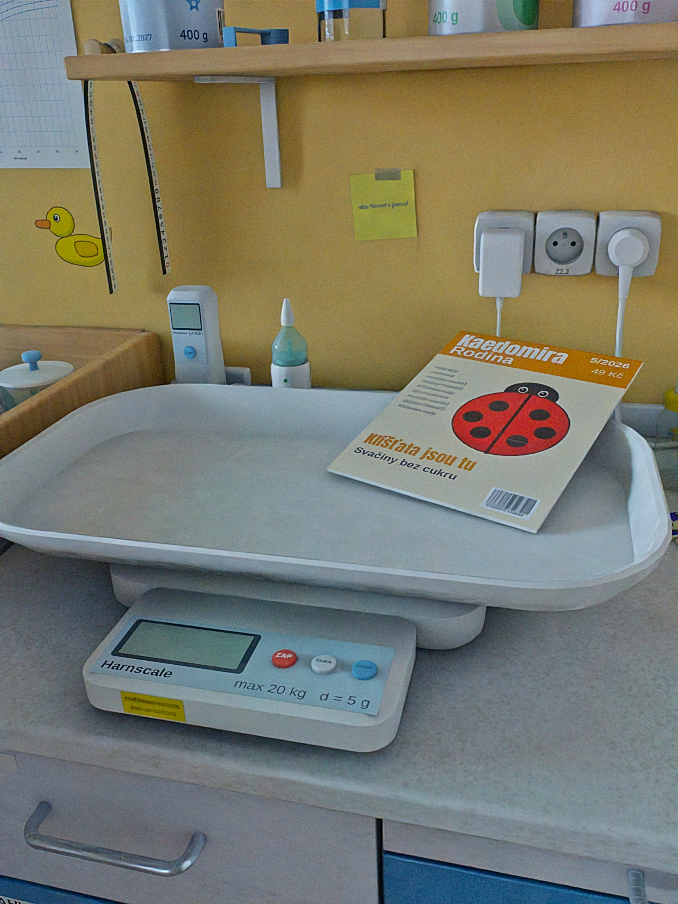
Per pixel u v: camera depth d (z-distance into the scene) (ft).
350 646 1.803
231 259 3.291
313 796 1.638
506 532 2.090
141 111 3.055
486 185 2.928
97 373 3.024
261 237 3.221
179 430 2.817
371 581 1.759
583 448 2.303
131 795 1.895
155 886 2.018
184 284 3.389
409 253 3.099
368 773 1.625
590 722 1.732
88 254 3.441
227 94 3.025
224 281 3.338
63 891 2.143
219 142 3.107
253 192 3.154
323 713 1.618
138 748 1.720
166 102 3.095
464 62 2.203
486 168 2.904
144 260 3.390
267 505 2.276
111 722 1.785
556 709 1.772
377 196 3.037
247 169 3.122
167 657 1.789
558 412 2.463
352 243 3.139
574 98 2.742
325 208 3.109
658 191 2.795
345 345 3.321
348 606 1.932
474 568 1.938
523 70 2.746
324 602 1.948
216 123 3.080
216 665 1.758
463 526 2.127
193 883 1.974
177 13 2.409
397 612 1.903
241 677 1.720
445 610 1.890
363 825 1.740
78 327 3.562
